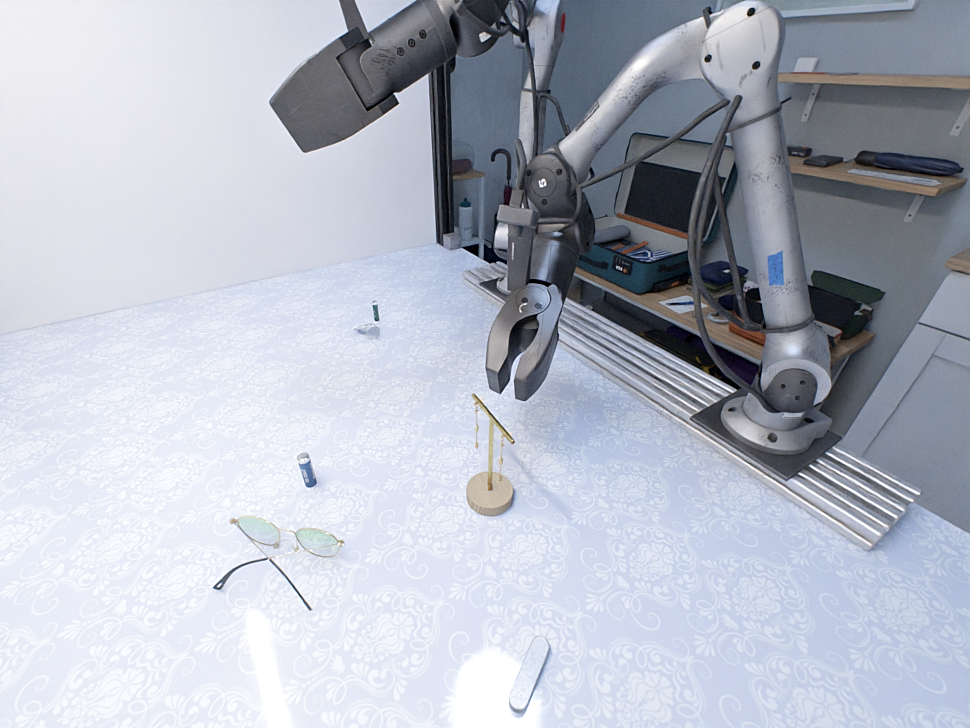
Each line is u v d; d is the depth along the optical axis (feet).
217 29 2.777
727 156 5.813
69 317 3.076
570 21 7.217
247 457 2.015
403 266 3.841
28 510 1.784
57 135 2.629
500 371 1.672
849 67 4.599
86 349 2.770
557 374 2.528
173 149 2.941
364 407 2.298
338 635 1.393
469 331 2.928
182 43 2.724
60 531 1.704
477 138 8.612
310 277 3.659
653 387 2.260
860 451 4.386
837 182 4.970
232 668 1.319
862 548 1.629
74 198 2.800
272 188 3.357
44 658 1.343
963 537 1.664
